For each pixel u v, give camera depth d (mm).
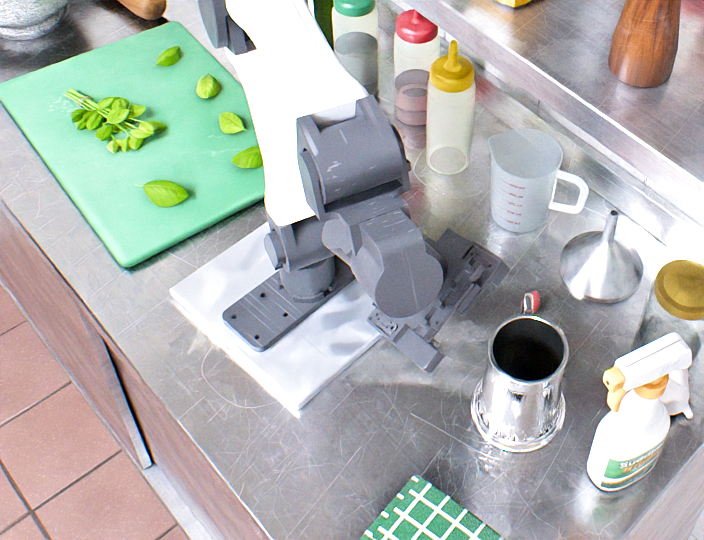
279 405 968
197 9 1452
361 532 881
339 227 742
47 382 1854
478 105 1365
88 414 1815
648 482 956
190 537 1521
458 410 990
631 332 1094
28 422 1789
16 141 1197
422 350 786
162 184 1130
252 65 878
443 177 1246
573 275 1128
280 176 924
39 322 1695
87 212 1107
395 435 959
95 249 1086
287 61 750
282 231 935
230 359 1001
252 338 997
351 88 744
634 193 1202
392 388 999
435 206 1205
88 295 1038
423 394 999
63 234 1096
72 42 1356
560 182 1267
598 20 813
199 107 1267
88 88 1267
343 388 992
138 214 1115
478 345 1054
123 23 1403
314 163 702
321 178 695
